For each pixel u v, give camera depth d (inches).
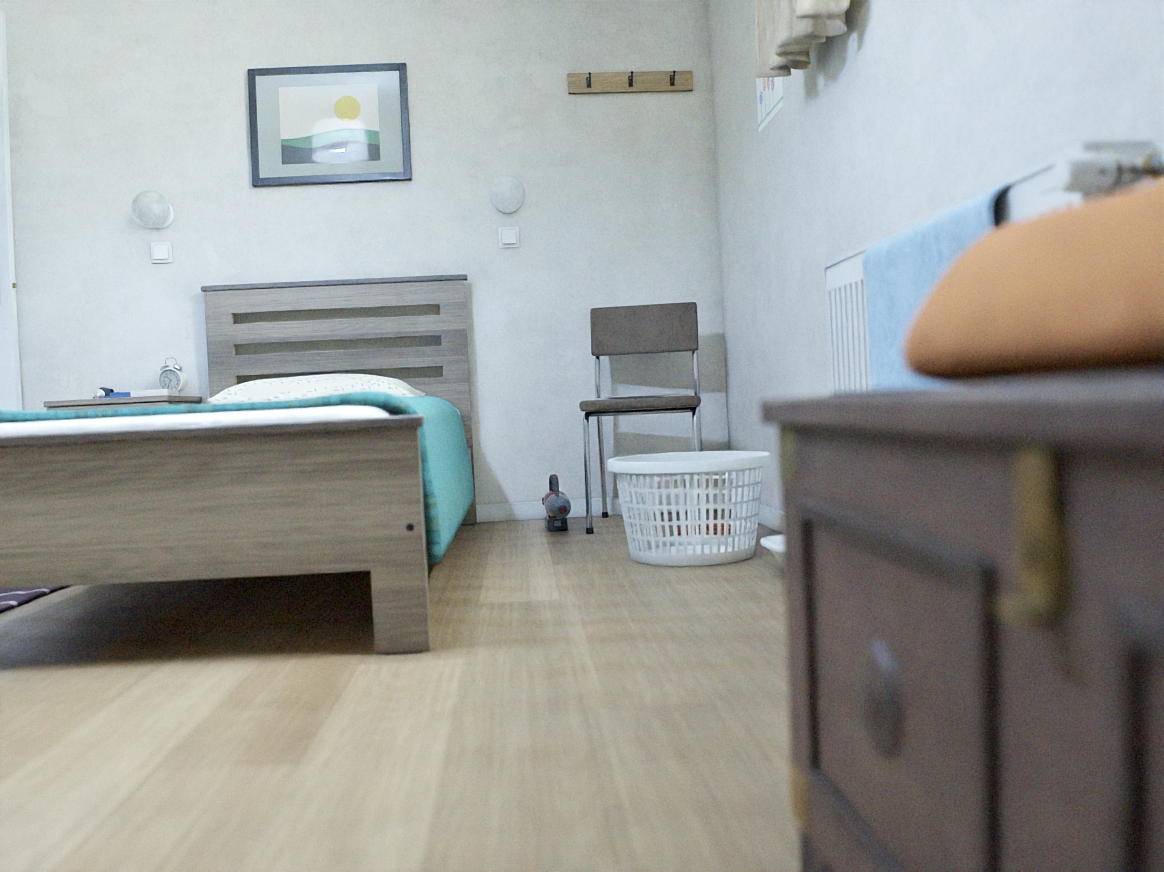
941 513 20.63
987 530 18.56
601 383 148.99
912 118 75.55
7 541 67.03
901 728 23.36
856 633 26.44
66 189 142.95
